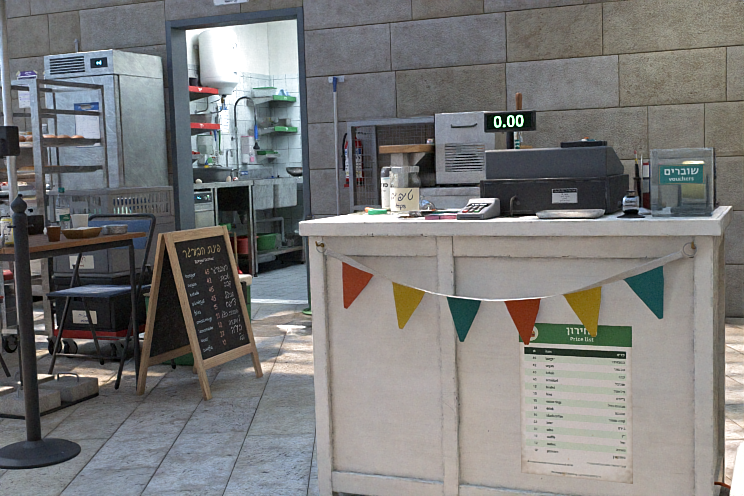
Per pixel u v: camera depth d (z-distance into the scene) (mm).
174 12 7303
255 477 3186
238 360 5120
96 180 6933
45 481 3216
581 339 2549
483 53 6387
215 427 3815
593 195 2646
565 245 2529
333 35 6802
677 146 5957
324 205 6959
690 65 5883
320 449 2874
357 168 6668
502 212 2753
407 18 6572
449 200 4339
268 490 3054
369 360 2802
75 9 7665
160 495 3040
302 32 6890
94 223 4913
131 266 4432
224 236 4665
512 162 2743
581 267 2531
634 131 6051
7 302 5738
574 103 6181
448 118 4441
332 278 2824
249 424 3843
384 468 2816
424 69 6560
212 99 9368
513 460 2657
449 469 2716
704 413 2426
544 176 2710
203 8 7199
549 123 6258
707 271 2390
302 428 3758
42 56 7840
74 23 7682
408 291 2694
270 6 6977
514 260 2601
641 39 5981
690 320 2435
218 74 8930
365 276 2738
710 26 5816
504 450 2664
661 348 2470
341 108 6832
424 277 2709
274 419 3905
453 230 2622
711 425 2422
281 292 7803
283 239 9953
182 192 7481
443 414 2707
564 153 2682
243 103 9906
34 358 3473
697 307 2408
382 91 6697
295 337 5748
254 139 10116
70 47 7720
